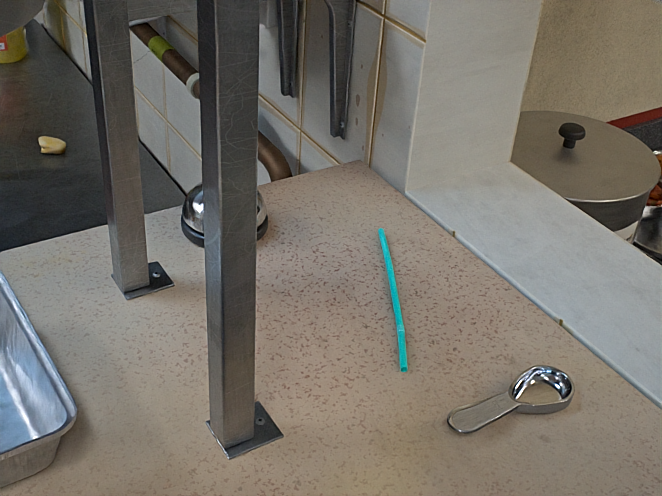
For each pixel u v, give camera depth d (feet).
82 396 2.113
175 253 2.618
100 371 2.188
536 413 2.143
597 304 2.542
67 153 5.182
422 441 2.063
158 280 2.489
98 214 4.672
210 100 1.493
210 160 1.569
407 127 2.874
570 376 2.281
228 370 1.848
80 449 1.979
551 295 2.563
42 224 4.563
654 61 4.814
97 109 2.144
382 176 3.092
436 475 1.981
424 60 2.714
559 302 2.538
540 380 2.244
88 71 6.108
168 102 4.838
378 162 3.090
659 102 5.057
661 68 4.886
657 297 2.588
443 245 2.742
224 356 1.818
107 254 2.592
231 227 1.635
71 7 6.046
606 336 2.425
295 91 3.492
